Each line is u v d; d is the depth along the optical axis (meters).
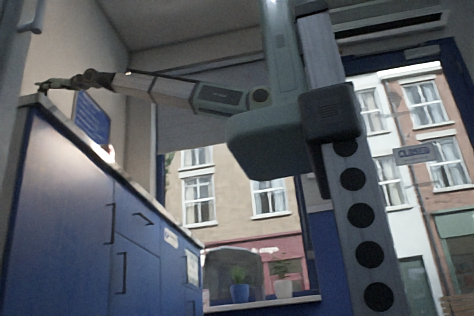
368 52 2.824
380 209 0.969
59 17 2.287
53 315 0.951
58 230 1.031
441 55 2.731
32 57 1.972
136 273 1.455
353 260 0.939
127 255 1.407
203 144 2.855
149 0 2.866
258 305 2.241
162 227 1.803
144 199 1.628
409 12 2.690
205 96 1.443
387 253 0.924
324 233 2.376
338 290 2.227
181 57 3.186
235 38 3.156
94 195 1.248
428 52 2.714
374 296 0.894
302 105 1.127
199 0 2.903
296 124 1.128
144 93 1.540
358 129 1.052
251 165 1.324
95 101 2.557
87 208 1.193
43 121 1.042
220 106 1.418
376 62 2.811
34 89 1.951
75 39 2.440
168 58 3.210
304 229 2.513
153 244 1.664
